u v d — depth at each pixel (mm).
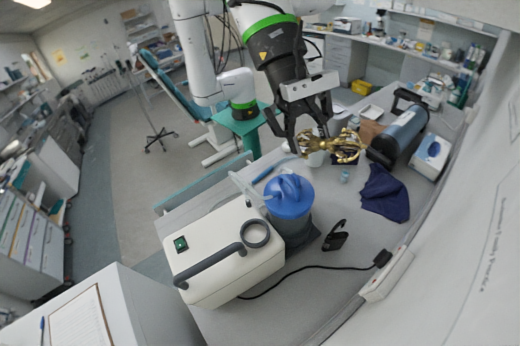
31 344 260
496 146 197
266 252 368
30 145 1516
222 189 710
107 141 2939
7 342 247
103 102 4521
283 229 551
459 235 170
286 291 451
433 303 120
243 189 698
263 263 372
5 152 1268
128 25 3776
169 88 1417
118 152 2623
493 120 278
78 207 1950
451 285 115
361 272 449
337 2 2494
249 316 418
